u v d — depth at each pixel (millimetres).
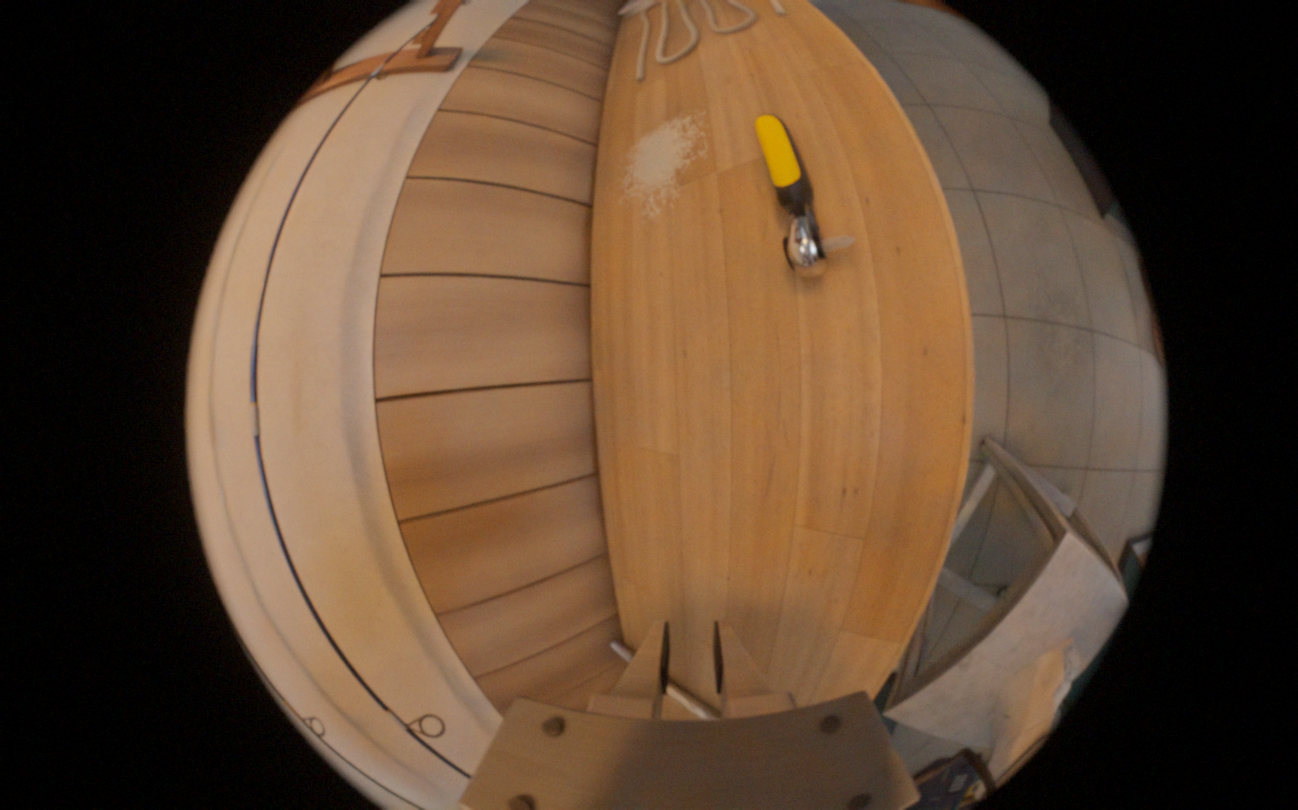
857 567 144
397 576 157
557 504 279
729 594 209
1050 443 381
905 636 119
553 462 275
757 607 193
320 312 104
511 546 242
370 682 93
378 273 139
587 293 289
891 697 267
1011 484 309
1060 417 349
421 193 147
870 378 134
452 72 98
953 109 294
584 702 292
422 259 166
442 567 191
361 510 141
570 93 217
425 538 182
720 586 214
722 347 191
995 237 418
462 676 181
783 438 171
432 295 179
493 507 231
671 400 226
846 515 148
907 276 112
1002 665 121
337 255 104
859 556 143
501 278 226
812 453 160
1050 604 93
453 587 196
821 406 154
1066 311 278
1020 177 239
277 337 70
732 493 199
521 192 217
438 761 98
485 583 220
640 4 151
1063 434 340
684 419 220
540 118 205
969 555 574
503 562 235
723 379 194
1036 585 124
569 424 287
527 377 252
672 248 207
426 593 175
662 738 51
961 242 509
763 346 173
